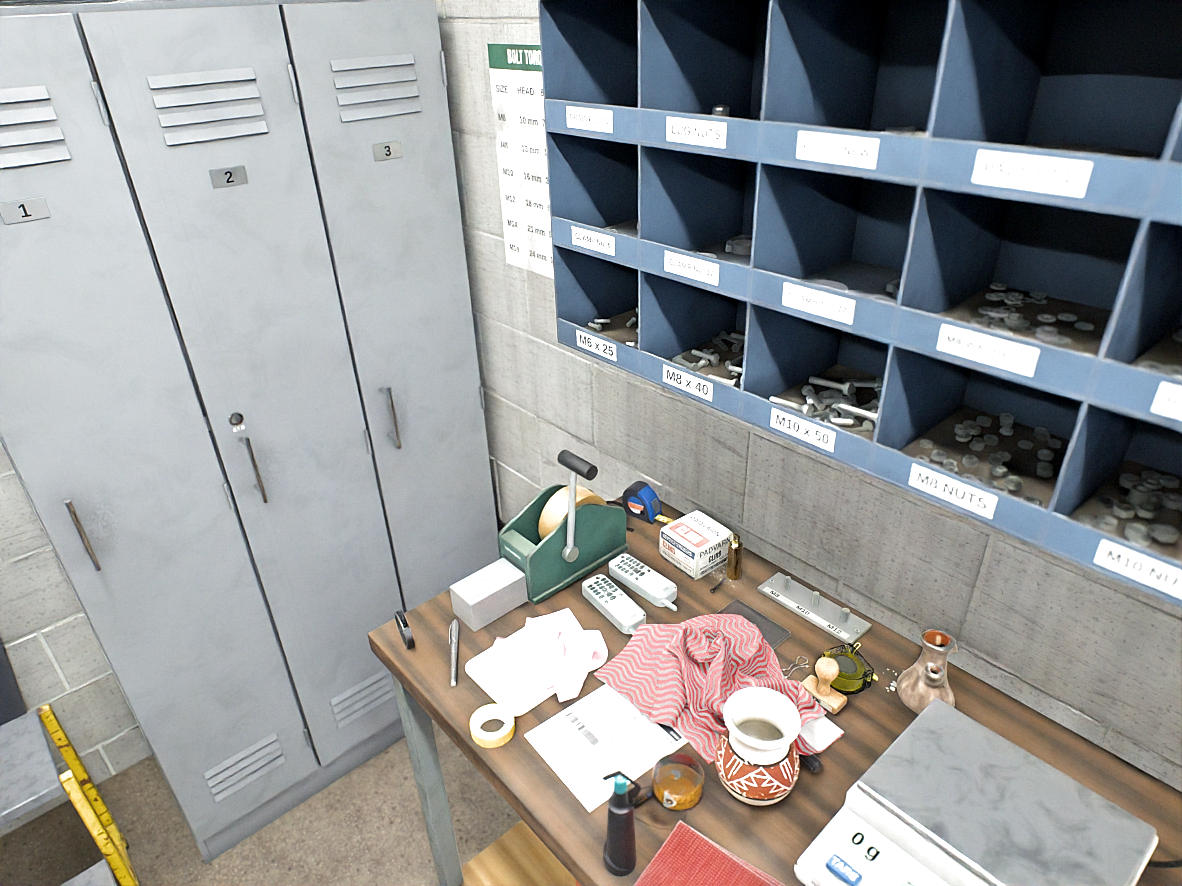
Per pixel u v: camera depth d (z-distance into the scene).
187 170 1.292
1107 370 0.660
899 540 1.160
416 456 1.822
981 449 0.897
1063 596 0.998
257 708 1.784
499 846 1.690
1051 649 1.037
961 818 0.852
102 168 1.213
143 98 1.215
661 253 1.007
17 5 1.134
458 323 1.764
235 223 1.371
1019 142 0.827
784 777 0.933
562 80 1.077
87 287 1.258
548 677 1.142
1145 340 0.737
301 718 1.881
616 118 0.981
